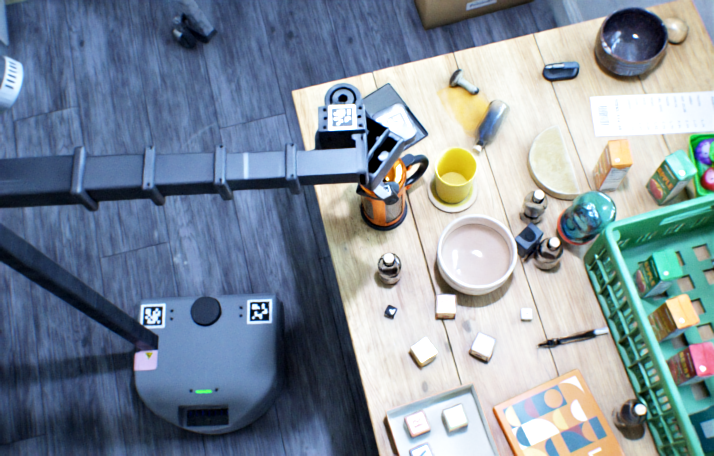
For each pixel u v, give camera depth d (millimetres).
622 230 1257
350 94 947
